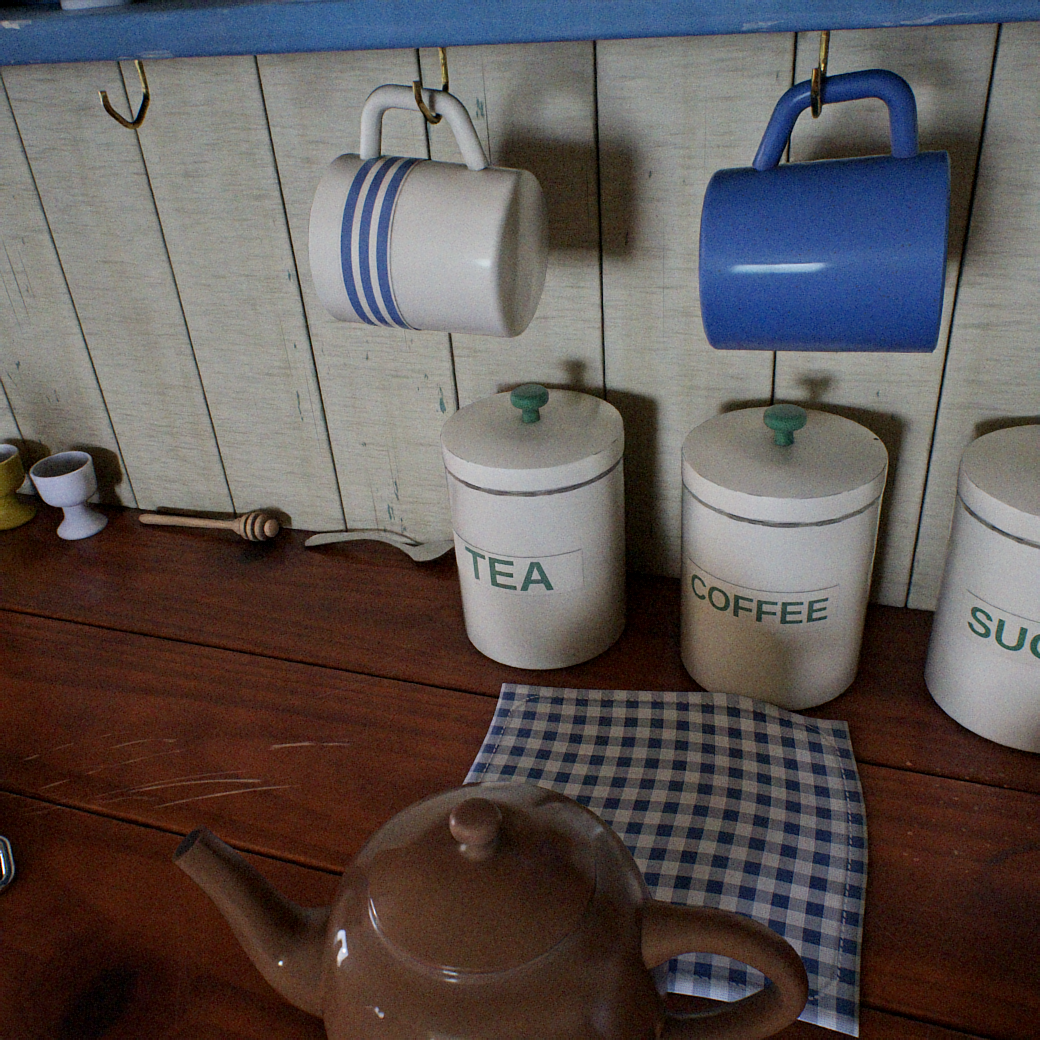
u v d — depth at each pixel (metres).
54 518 0.875
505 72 0.580
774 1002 0.375
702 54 0.541
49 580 0.788
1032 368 0.570
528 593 0.615
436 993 0.338
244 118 0.649
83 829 0.560
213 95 0.648
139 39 0.446
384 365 0.714
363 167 0.460
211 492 0.837
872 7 0.349
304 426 0.767
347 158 0.470
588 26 0.382
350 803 0.563
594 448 0.583
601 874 0.374
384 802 0.561
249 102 0.642
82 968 0.483
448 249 0.440
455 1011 0.334
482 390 0.698
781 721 0.584
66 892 0.523
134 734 0.625
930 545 0.647
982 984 0.443
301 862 0.531
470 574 0.633
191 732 0.623
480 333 0.474
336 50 0.421
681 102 0.557
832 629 0.571
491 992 0.336
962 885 0.488
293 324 0.721
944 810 0.528
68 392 0.831
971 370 0.581
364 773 0.582
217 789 0.579
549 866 0.360
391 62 0.599
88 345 0.797
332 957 0.366
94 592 0.769
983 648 0.544
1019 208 0.529
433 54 0.588
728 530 0.547
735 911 0.482
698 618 0.599
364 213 0.450
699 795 0.547
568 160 0.594
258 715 0.632
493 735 0.598
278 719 0.628
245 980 0.471
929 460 0.624
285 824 0.553
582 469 0.578
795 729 0.579
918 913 0.476
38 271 0.774
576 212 0.609
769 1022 0.376
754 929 0.363
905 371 0.594
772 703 0.596
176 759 0.603
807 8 0.355
